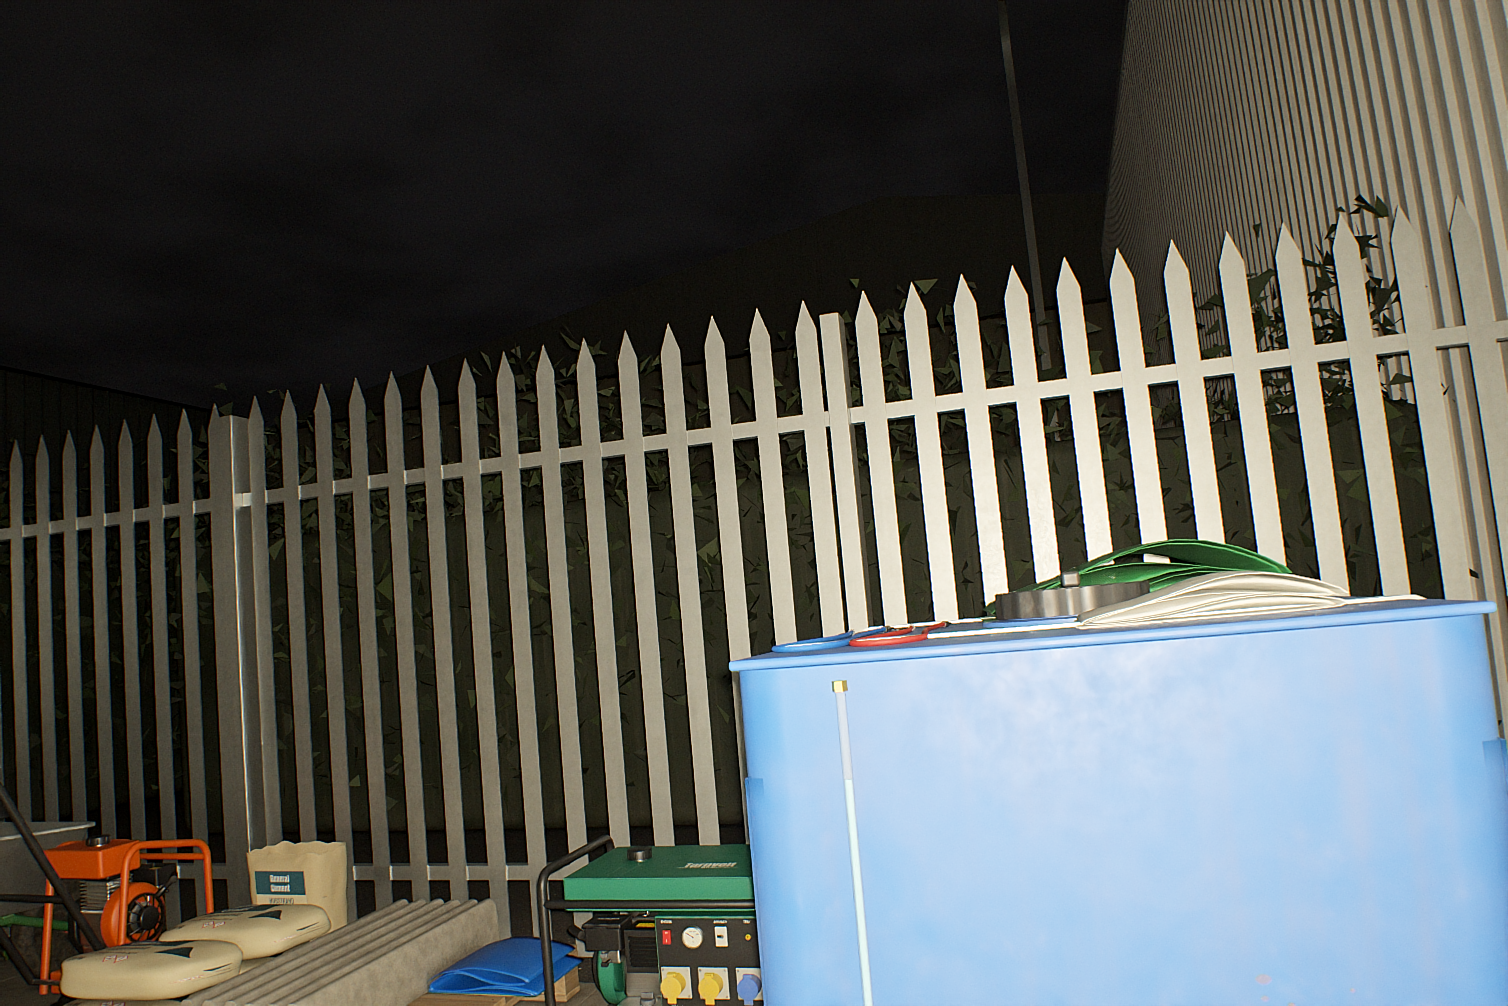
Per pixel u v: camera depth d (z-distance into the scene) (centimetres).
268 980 265.8
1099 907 109.0
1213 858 106.2
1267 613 121.5
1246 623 107.4
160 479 404.2
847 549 320.3
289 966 274.3
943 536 316.2
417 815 360.9
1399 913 100.8
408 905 328.3
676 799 563.5
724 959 257.2
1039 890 110.8
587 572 587.8
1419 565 469.6
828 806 118.0
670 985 256.2
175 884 389.0
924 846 114.6
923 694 115.8
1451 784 100.4
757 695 122.2
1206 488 295.8
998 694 113.5
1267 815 105.0
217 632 391.0
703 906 253.4
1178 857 107.1
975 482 314.6
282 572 647.4
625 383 349.7
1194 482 296.9
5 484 716.8
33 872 337.9
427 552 618.0
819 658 119.9
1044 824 111.2
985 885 112.5
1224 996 104.9
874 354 326.2
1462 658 101.4
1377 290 463.9
